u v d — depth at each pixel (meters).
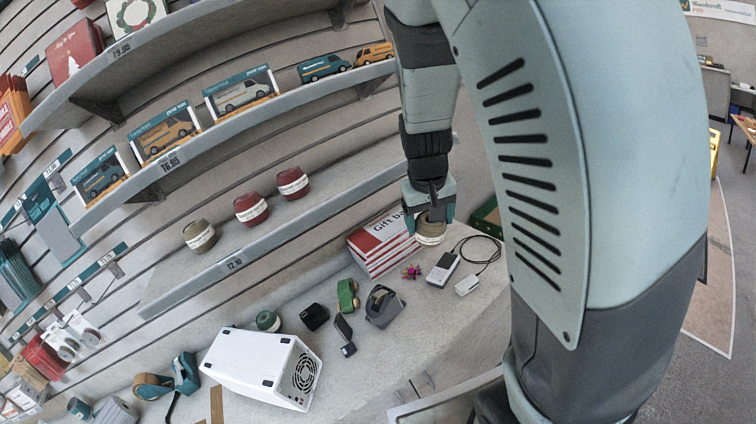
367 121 0.741
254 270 0.700
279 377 0.399
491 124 0.079
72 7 0.215
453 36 0.076
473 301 0.565
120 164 0.340
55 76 0.226
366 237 0.759
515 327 0.107
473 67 0.074
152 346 0.583
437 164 0.367
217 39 0.441
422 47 0.165
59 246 0.303
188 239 0.462
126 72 0.313
